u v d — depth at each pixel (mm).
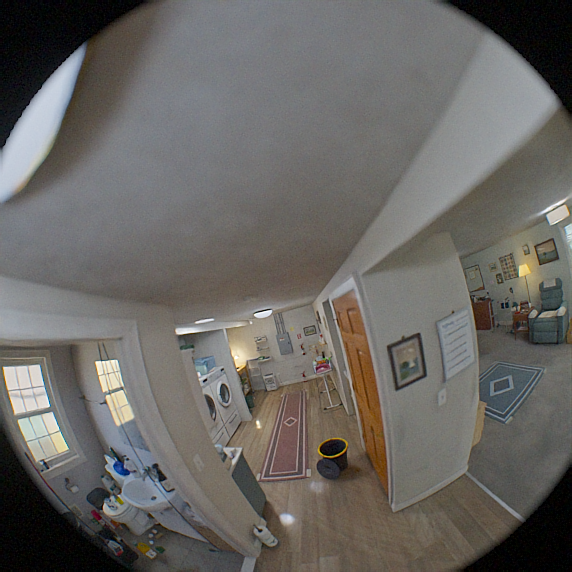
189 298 1045
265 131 205
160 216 305
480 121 100
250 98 144
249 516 699
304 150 261
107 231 254
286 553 383
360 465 1438
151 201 254
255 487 1071
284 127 205
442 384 819
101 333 474
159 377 764
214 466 802
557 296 973
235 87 121
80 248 237
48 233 128
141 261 437
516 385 1084
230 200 347
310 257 901
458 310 879
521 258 2088
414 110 167
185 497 459
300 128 212
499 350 2137
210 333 3535
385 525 507
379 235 616
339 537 513
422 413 800
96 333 447
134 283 557
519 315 1874
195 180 257
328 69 112
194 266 617
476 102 80
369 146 265
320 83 135
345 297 1371
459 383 808
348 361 1830
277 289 1548
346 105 173
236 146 219
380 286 924
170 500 503
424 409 804
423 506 534
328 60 98
